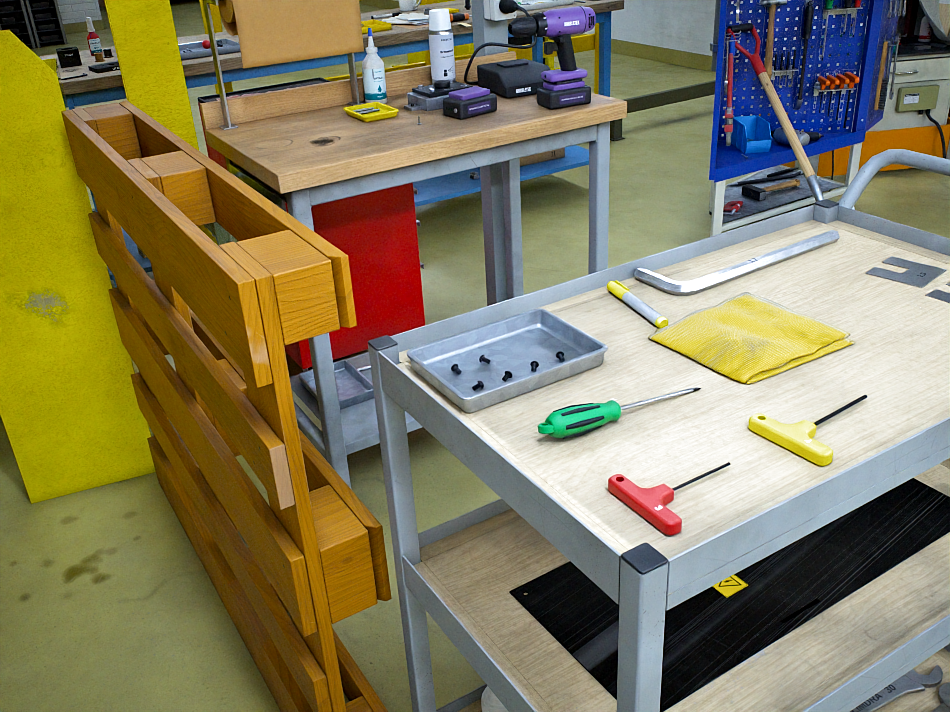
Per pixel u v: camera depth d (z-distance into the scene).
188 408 1.683
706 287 1.279
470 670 1.837
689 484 0.892
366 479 2.437
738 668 1.094
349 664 1.737
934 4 4.422
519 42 6.379
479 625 1.179
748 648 1.118
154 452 2.350
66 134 2.084
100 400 2.375
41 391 2.306
